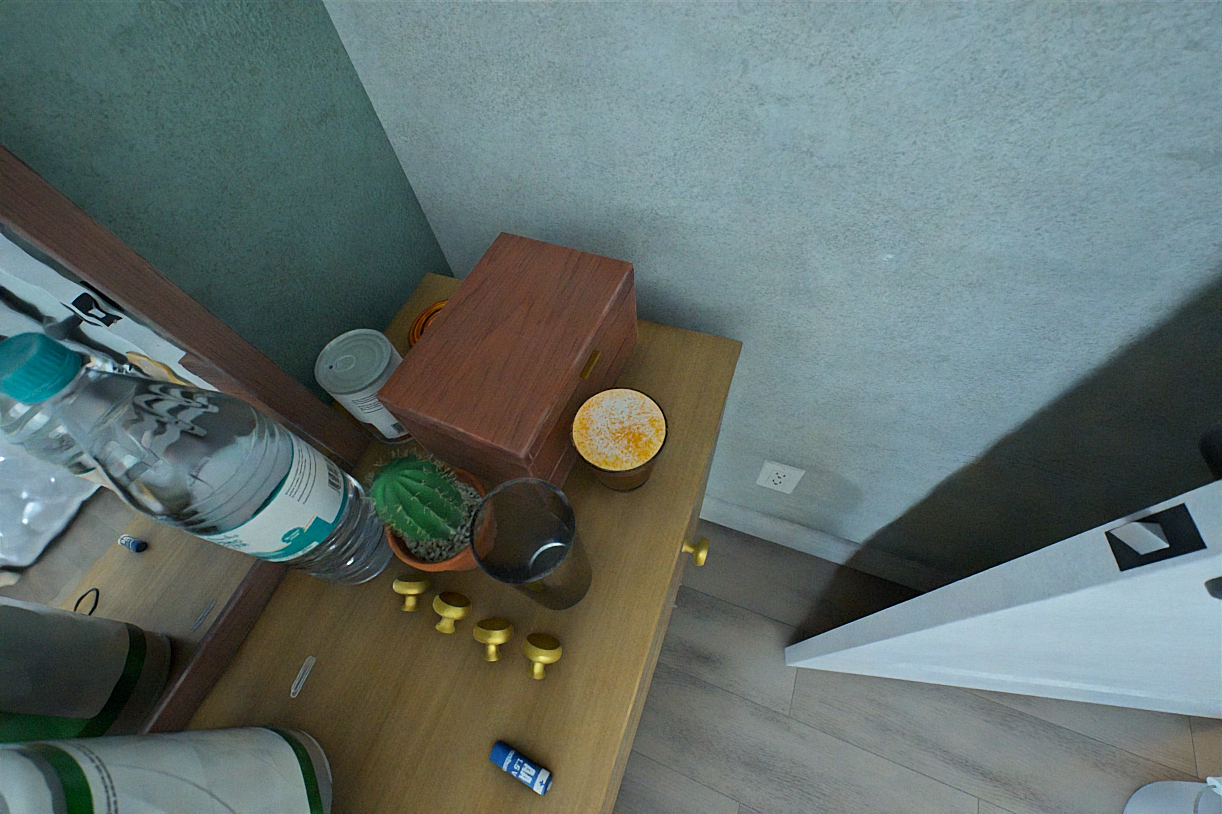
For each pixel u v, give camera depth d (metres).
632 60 0.422
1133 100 0.326
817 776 0.993
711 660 1.119
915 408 0.652
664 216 0.545
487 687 0.416
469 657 0.430
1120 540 0.304
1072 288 0.444
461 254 0.743
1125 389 0.510
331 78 0.513
